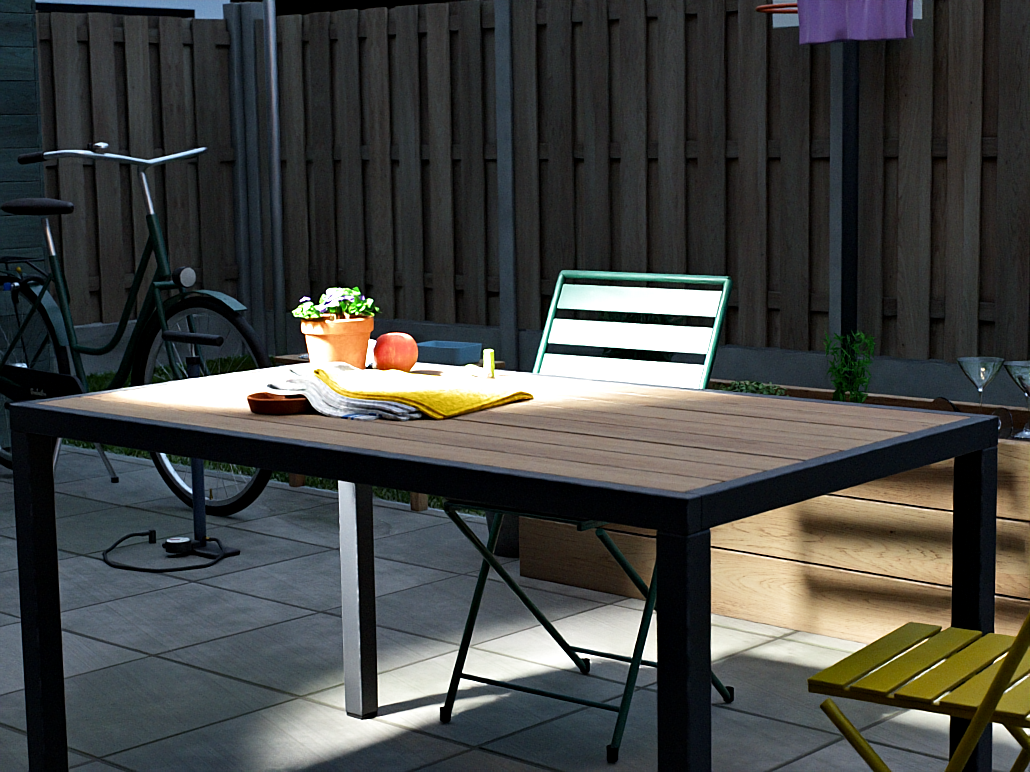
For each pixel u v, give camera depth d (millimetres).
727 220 8011
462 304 9138
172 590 4890
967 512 2825
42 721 3187
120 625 4544
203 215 9890
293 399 2957
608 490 2309
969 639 2598
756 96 7798
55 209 6223
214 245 9960
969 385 7286
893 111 7408
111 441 2966
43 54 9137
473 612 3784
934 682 2398
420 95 9172
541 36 8602
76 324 9361
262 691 3981
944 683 2393
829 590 4314
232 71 9964
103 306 9471
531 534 4933
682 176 8104
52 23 9121
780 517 4384
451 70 9011
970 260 7215
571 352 8659
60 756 3219
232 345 10113
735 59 7890
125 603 4760
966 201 7198
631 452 2563
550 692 3616
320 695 3943
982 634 2841
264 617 4600
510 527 5177
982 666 2474
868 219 7501
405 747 3602
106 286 9475
